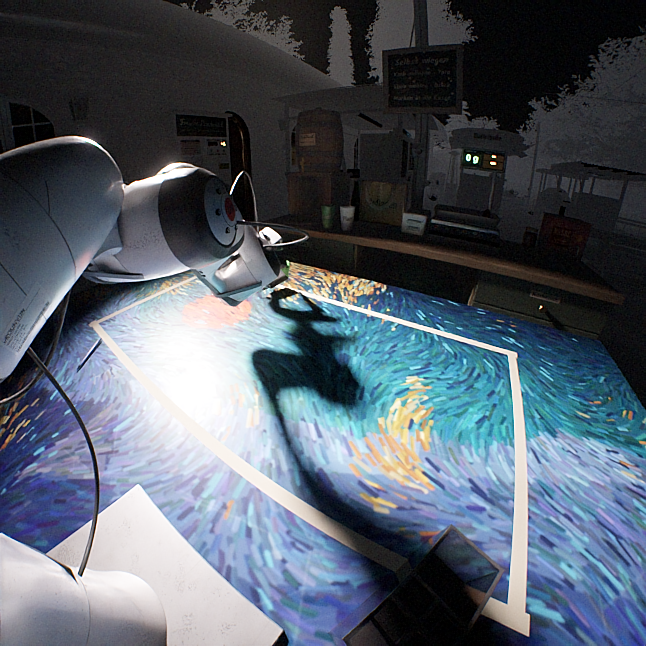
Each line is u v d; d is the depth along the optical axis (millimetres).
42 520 242
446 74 1026
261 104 4048
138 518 273
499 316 719
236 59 2802
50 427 402
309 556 245
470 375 513
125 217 216
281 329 741
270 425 452
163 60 2489
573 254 830
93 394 501
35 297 114
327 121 1310
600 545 155
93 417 443
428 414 439
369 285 978
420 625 115
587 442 288
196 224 212
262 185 4642
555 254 888
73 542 222
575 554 160
